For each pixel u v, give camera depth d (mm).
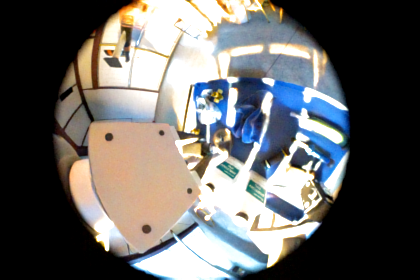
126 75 2717
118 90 2998
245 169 300
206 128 468
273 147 212
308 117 94
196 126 538
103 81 1789
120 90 3108
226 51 981
